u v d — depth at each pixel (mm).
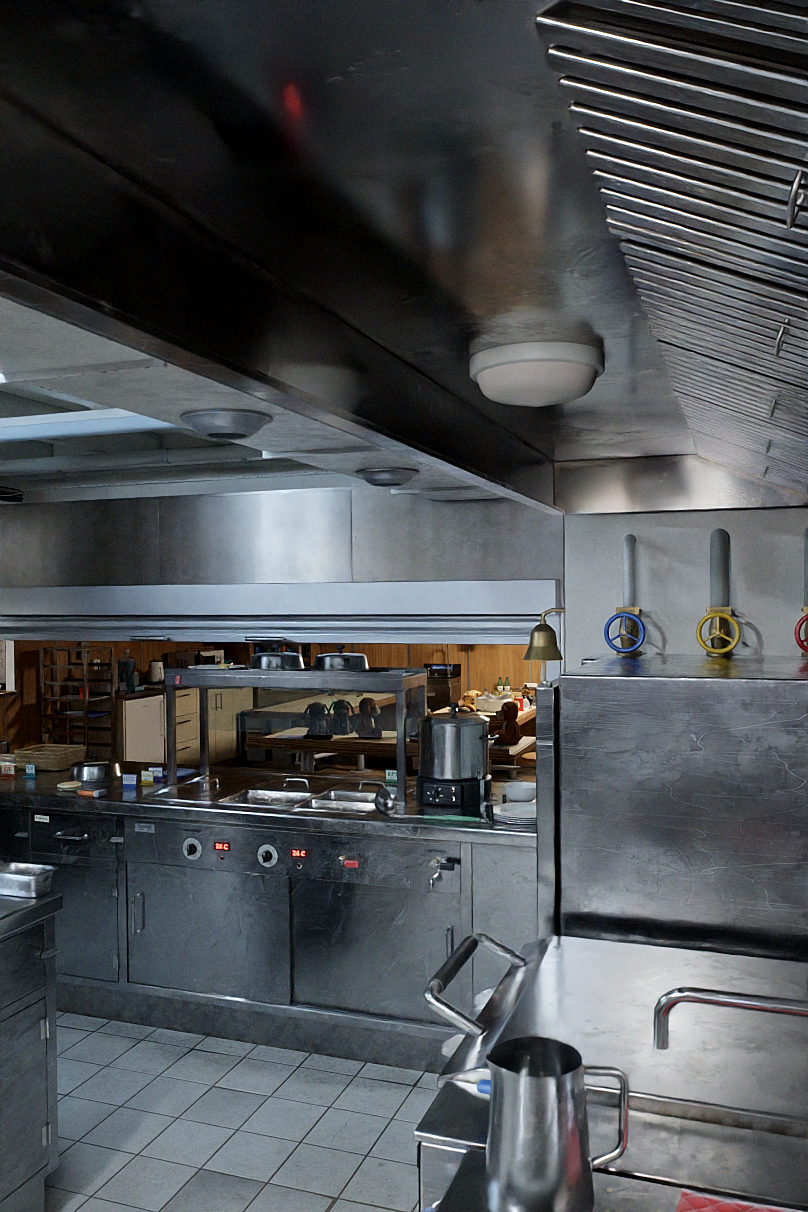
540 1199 1195
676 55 682
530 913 3256
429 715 3790
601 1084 1505
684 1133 1410
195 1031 3757
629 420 2367
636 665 2530
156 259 1028
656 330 1538
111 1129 3084
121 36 735
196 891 3695
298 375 1350
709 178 870
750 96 707
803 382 1483
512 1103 1215
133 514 4568
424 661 9476
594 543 3136
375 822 3411
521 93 824
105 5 696
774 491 2866
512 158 946
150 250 1018
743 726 2122
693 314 1361
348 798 3909
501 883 3288
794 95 672
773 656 2851
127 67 778
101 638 4630
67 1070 3474
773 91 678
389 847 3420
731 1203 1232
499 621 3994
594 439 2650
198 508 4451
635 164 913
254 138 900
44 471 4358
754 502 2886
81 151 913
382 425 1656
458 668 9346
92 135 891
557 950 2077
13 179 828
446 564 4055
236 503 4384
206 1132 3063
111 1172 2852
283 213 1077
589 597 3144
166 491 4508
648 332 1576
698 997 1353
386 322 1507
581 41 715
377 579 4161
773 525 2953
